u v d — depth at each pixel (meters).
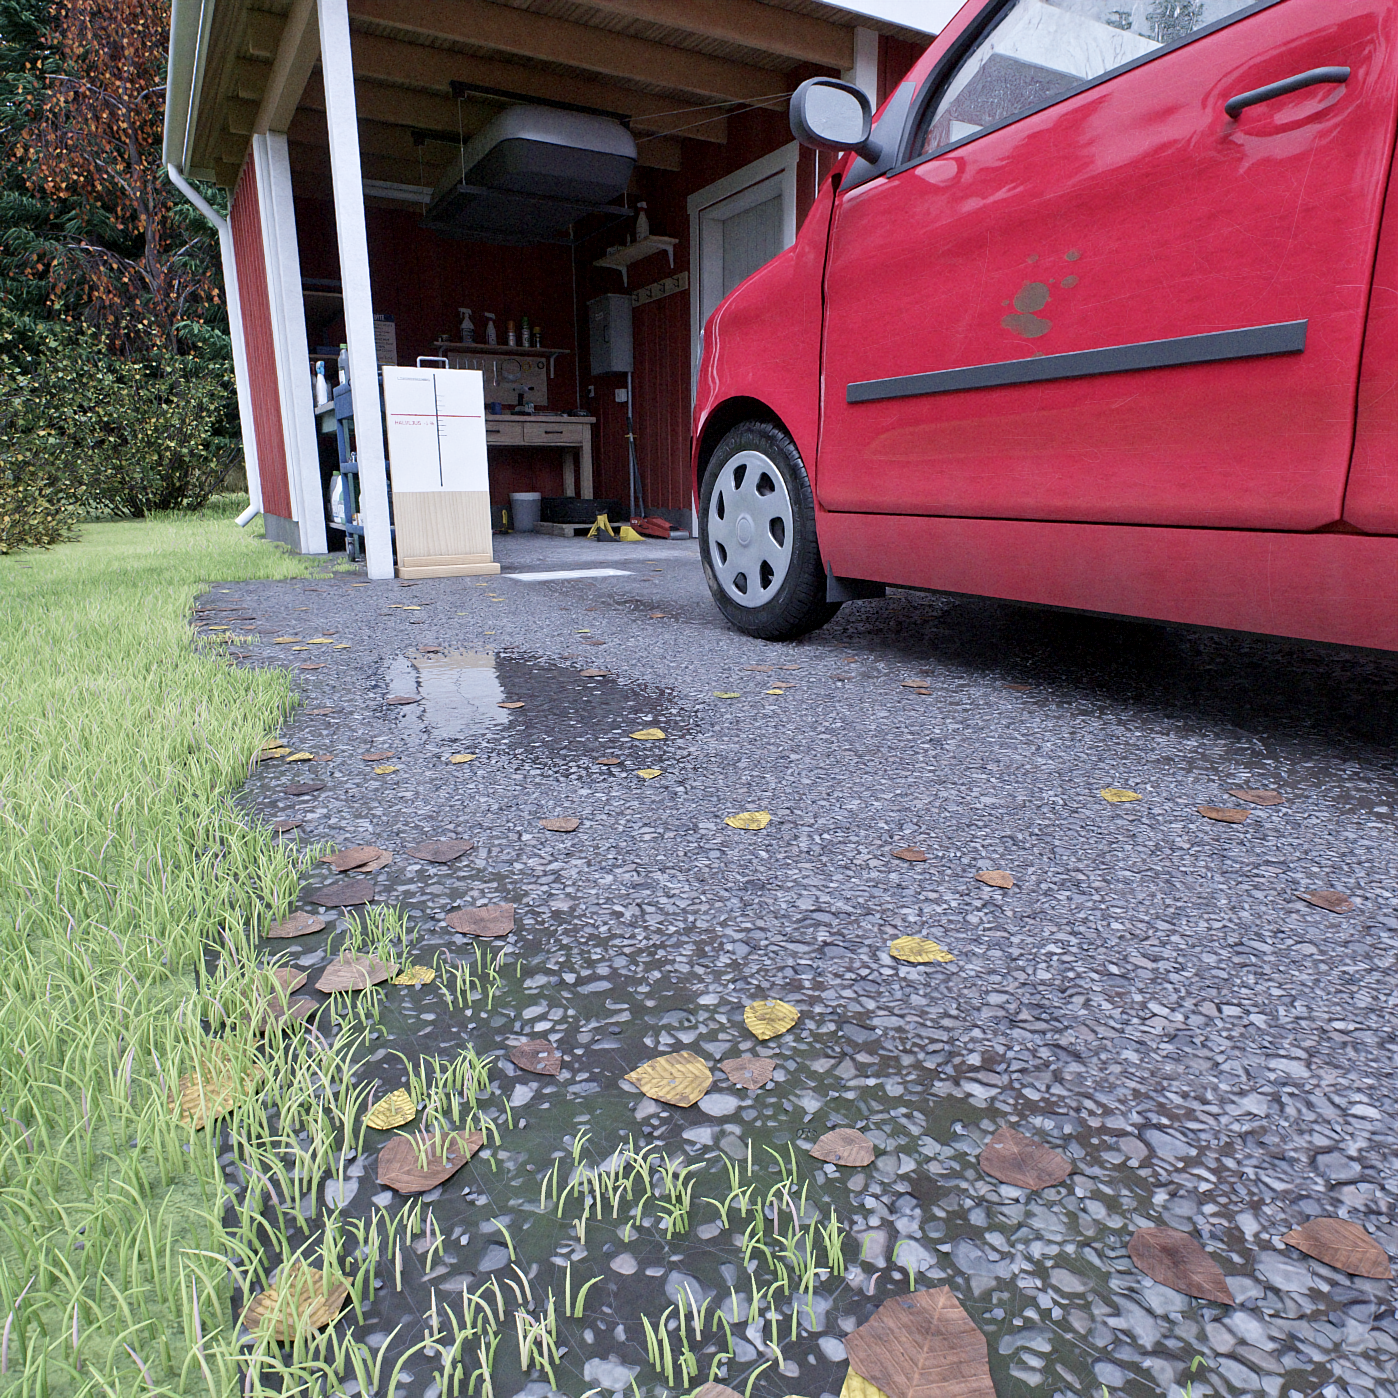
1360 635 1.212
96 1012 0.737
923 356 1.757
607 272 7.221
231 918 0.907
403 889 0.969
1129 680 1.924
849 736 1.526
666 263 6.420
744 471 2.448
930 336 1.736
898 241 1.784
